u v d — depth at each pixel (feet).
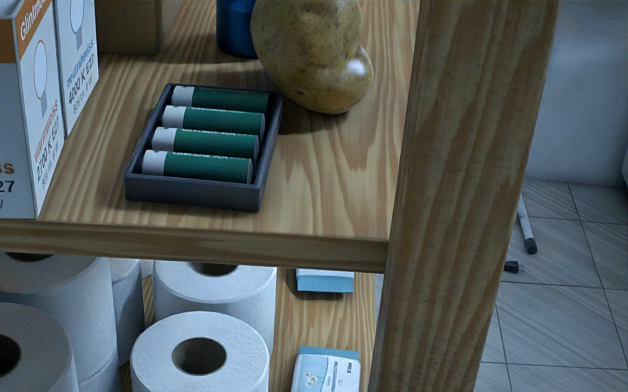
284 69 1.519
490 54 1.043
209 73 1.723
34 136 1.298
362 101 1.670
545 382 6.875
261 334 2.719
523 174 1.148
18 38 1.170
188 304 2.566
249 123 1.482
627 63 8.156
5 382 1.834
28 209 1.336
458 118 1.100
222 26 1.758
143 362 2.356
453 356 1.350
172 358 2.372
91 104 1.615
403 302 1.287
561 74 8.271
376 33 1.903
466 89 1.074
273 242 1.365
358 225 1.378
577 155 8.823
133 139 1.530
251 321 2.647
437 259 1.237
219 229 1.354
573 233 8.357
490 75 1.061
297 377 2.686
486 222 1.196
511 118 1.096
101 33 1.747
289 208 1.401
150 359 2.366
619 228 8.472
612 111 8.490
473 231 1.206
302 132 1.573
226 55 1.785
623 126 8.587
